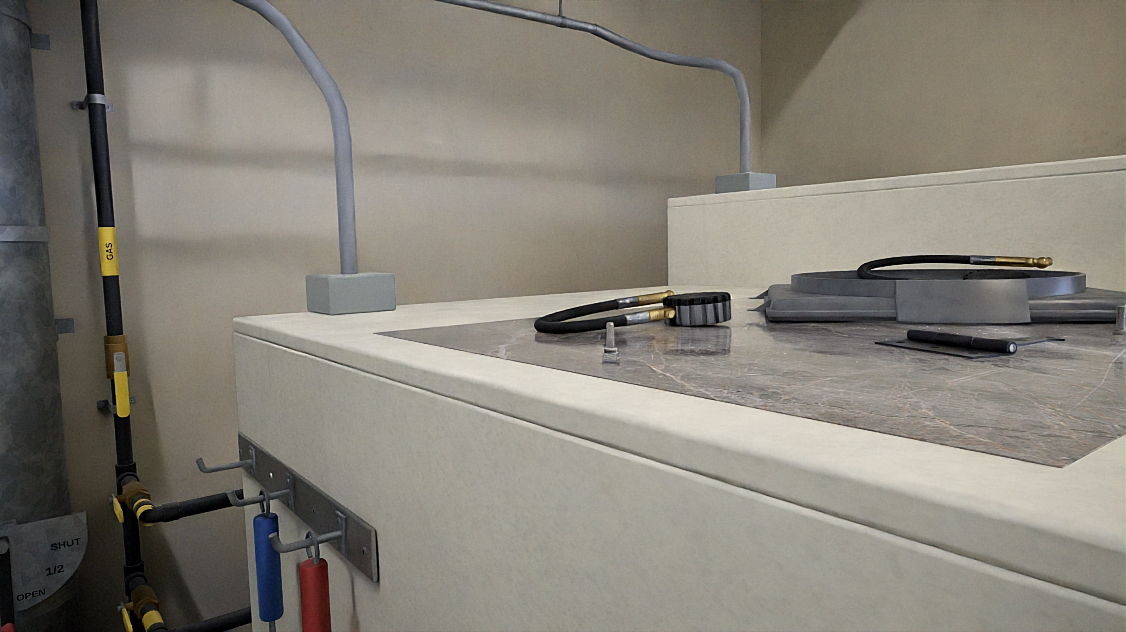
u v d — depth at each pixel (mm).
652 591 367
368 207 1750
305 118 1648
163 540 1519
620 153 2230
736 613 324
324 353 727
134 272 1460
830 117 2412
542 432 434
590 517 403
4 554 1147
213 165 1537
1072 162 1003
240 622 1250
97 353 1429
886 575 265
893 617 264
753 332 694
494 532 487
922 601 255
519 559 465
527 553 457
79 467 1422
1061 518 222
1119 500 235
